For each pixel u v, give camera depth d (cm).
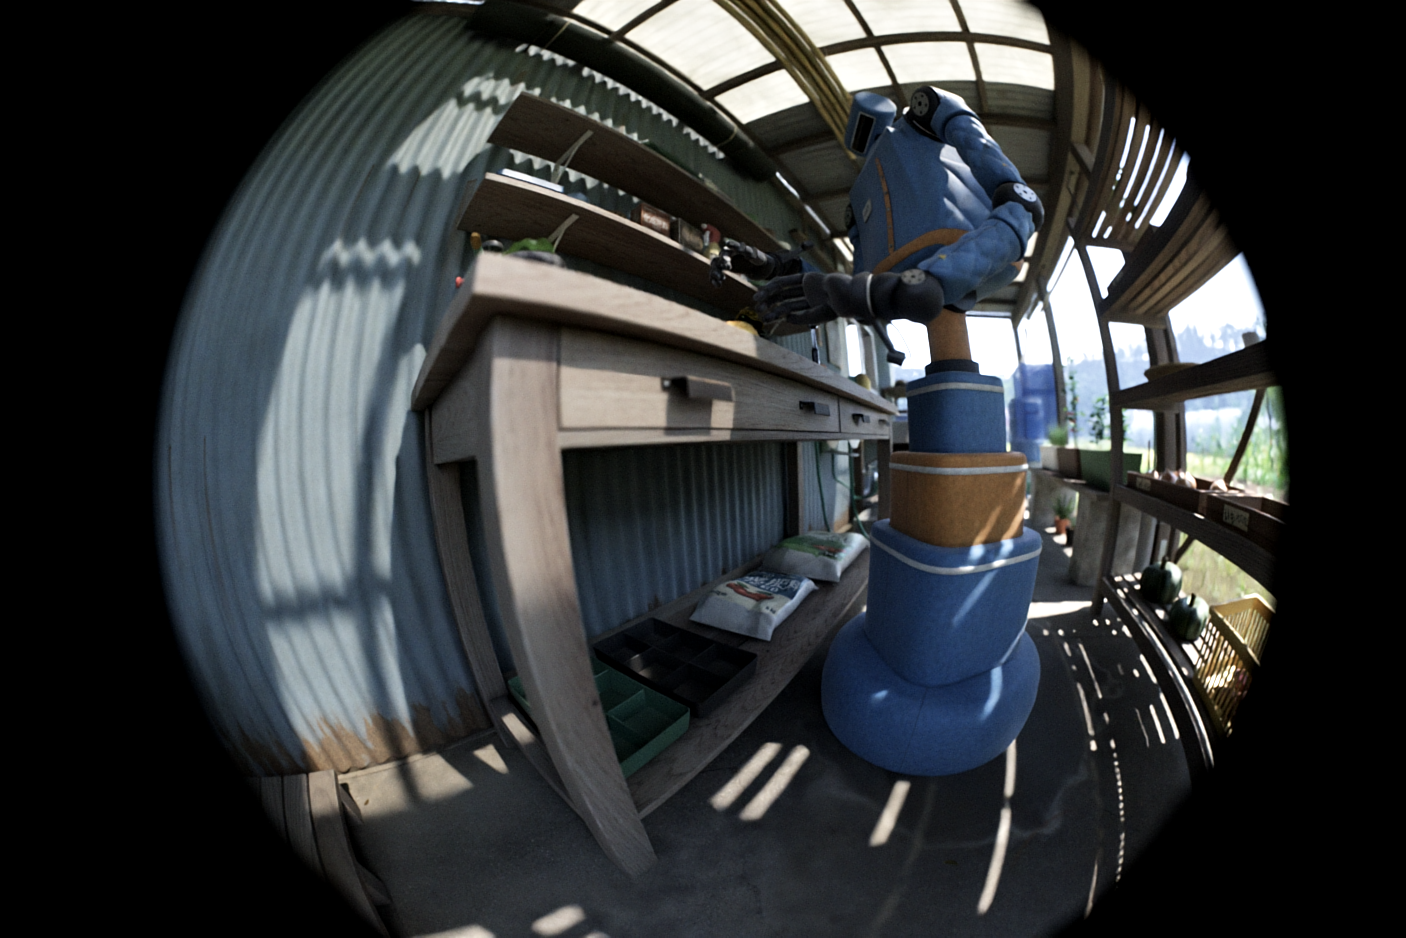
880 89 84.2
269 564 24.2
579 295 24.9
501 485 23.6
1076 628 72.6
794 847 36.1
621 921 20.2
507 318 22.8
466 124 41.9
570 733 26.8
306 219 18.6
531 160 61.1
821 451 209.3
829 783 50.2
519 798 42.9
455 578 53.7
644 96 79.7
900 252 52.2
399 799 28.7
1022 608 50.7
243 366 16.4
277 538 27.1
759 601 91.8
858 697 58.9
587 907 21.8
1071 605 86.9
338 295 33.9
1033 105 44.1
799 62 64.3
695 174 87.3
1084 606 82.2
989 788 35.5
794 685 85.6
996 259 30.8
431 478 50.5
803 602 102.4
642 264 88.6
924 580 54.2
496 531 24.5
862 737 55.3
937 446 59.2
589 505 89.6
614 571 96.4
